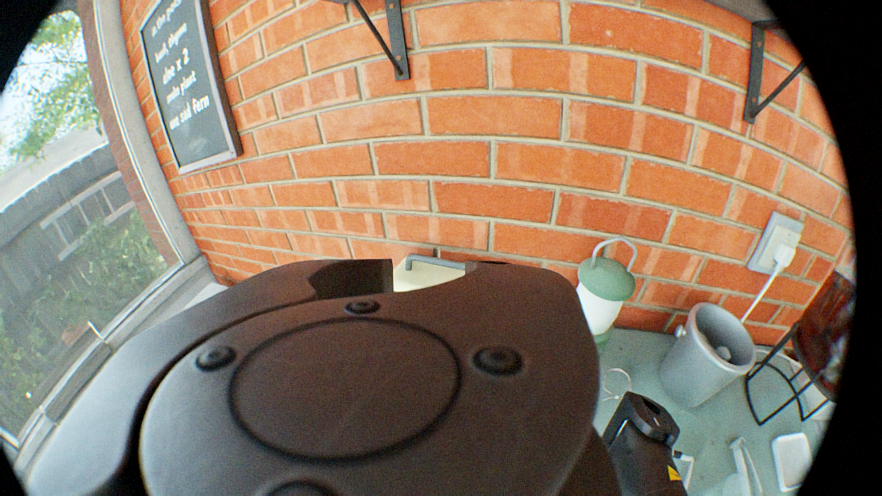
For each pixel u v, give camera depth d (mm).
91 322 576
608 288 304
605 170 320
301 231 660
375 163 468
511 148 363
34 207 898
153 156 725
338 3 282
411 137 414
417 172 447
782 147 132
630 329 449
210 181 686
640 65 212
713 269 302
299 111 446
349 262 83
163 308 866
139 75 510
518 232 443
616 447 209
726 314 269
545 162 354
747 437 185
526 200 403
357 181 502
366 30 315
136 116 602
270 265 826
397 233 545
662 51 182
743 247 250
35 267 975
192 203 813
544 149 343
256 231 738
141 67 483
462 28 276
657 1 142
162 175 785
